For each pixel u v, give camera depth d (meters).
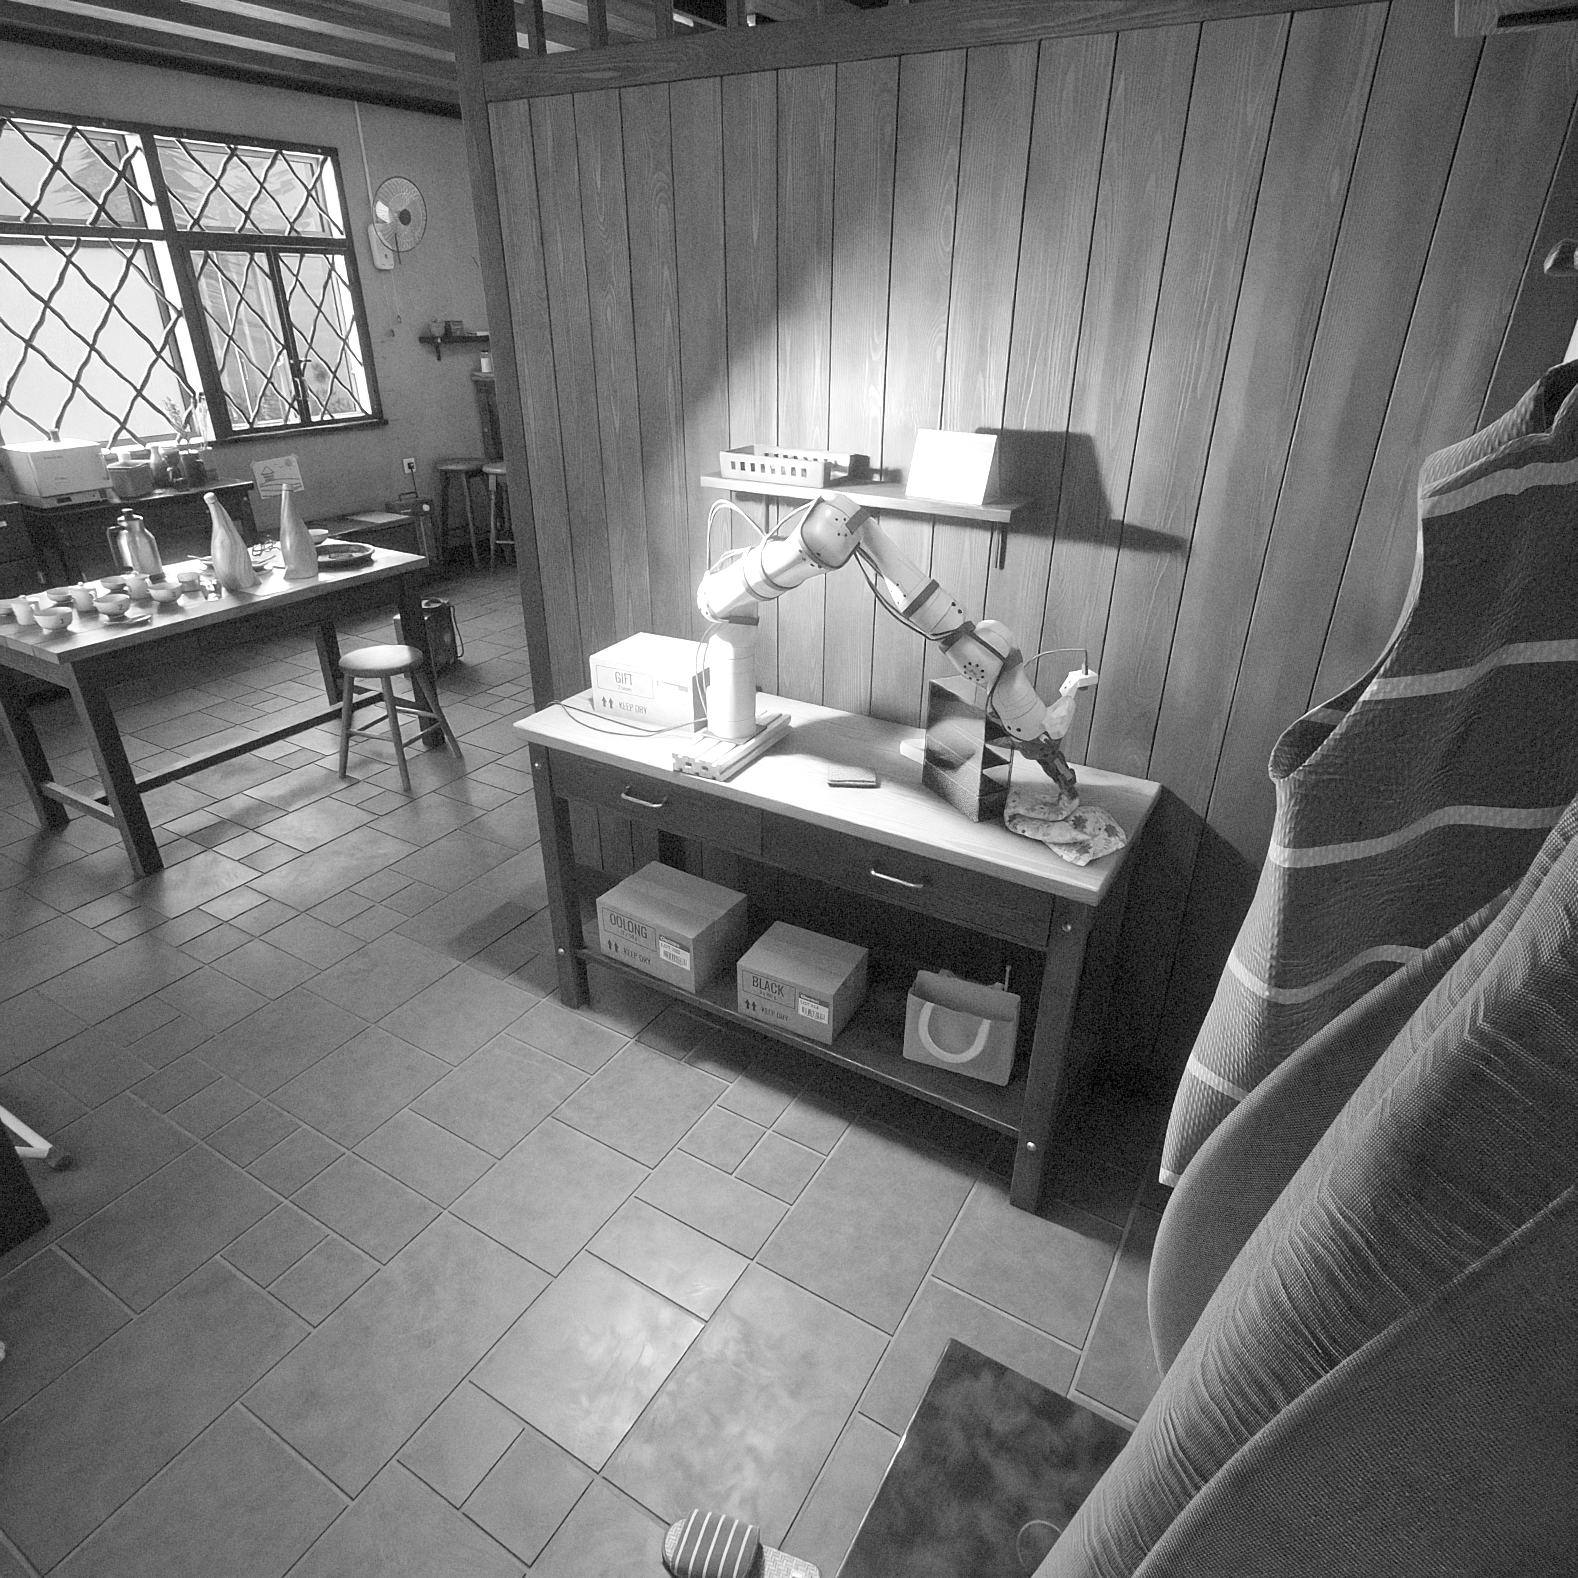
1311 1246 0.313
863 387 1.959
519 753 3.958
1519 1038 0.265
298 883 3.091
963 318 1.809
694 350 2.121
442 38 4.329
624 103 1.985
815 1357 1.728
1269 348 1.584
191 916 2.927
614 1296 1.831
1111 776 1.980
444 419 6.383
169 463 4.728
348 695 3.634
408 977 2.673
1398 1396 0.243
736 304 2.029
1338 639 1.698
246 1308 1.806
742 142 1.892
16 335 4.357
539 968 2.711
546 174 2.140
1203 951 2.058
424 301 6.053
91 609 3.087
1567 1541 0.257
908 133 1.735
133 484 4.602
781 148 1.859
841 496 1.528
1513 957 0.267
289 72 4.812
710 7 3.514
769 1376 1.698
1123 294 1.661
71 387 4.583
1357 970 0.743
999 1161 2.118
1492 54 1.324
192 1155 2.123
